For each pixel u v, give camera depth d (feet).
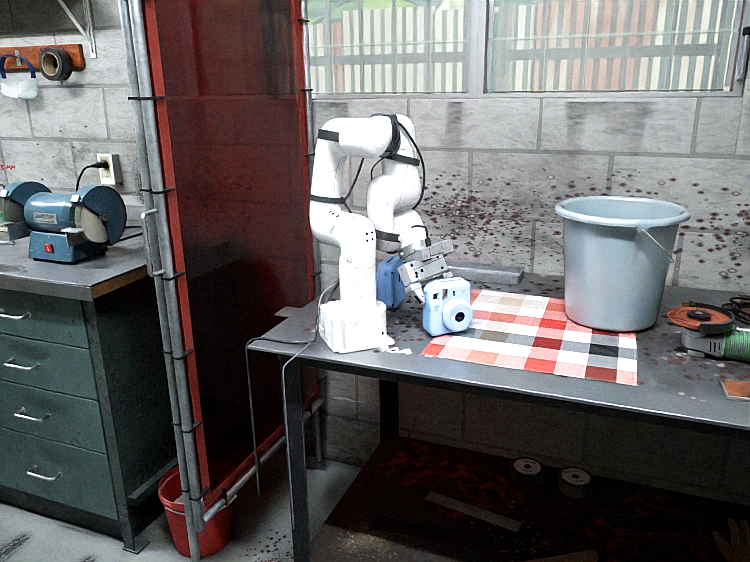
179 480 6.722
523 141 5.990
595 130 5.723
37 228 6.229
